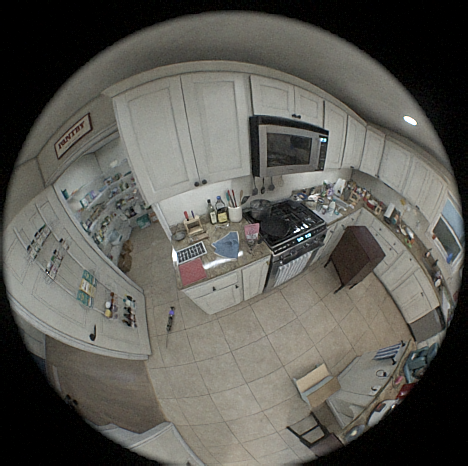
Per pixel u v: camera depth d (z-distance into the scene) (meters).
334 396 0.393
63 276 0.429
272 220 1.223
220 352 1.208
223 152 0.688
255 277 1.191
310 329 1.250
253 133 0.645
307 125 0.617
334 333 1.120
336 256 1.483
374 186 1.402
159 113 0.392
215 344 1.281
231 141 0.654
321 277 1.718
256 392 0.812
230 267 0.969
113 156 1.774
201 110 0.467
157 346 1.226
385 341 0.661
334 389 0.461
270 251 1.034
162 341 1.284
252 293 1.467
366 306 1.196
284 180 1.391
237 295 1.322
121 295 1.191
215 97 0.428
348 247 1.227
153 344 1.239
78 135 0.269
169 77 0.255
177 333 1.377
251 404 0.697
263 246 1.077
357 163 1.181
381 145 0.744
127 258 2.160
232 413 0.614
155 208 1.040
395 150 0.552
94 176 1.557
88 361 0.677
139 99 0.281
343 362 0.796
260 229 1.172
